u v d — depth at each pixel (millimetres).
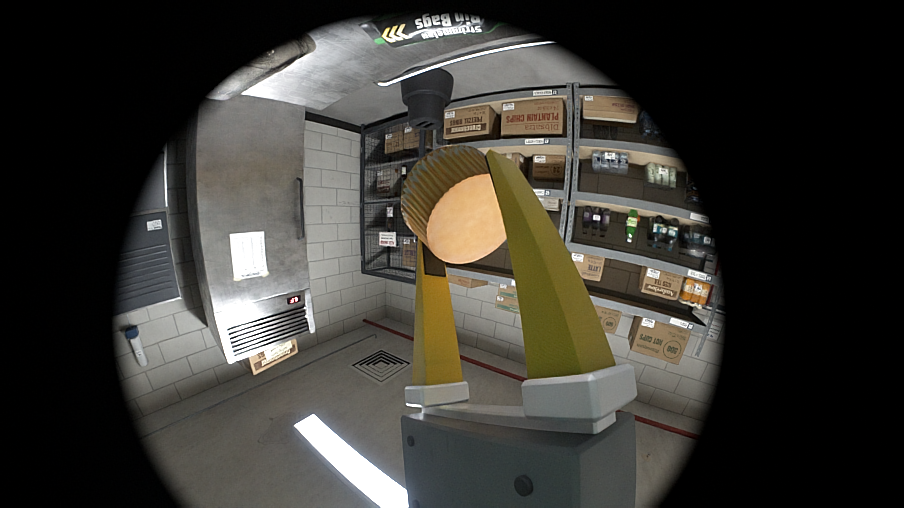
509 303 2104
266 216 1337
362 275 3159
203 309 1730
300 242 1581
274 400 1879
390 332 3083
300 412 1788
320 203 2400
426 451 108
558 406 57
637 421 1638
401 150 2391
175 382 1601
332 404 1914
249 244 1301
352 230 2840
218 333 1301
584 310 69
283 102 1140
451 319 150
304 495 1151
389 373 2360
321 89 380
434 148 2014
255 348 1504
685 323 1200
